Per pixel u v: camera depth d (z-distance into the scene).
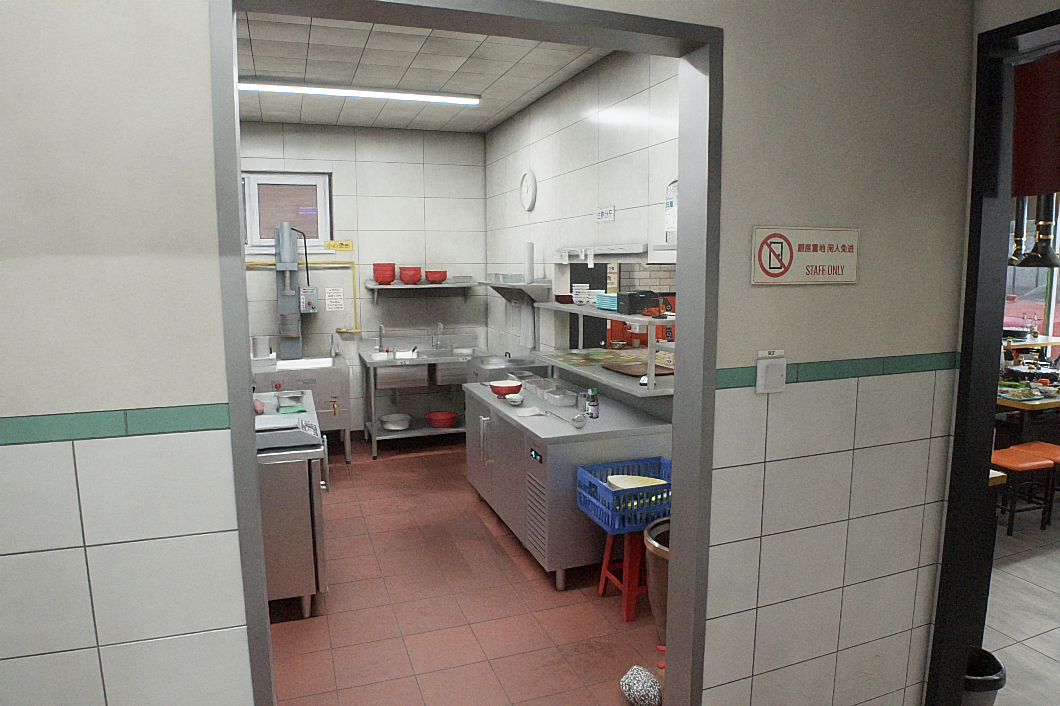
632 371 3.839
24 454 1.124
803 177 1.623
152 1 1.109
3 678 1.149
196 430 1.221
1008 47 1.749
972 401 1.862
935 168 1.775
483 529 4.060
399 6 1.266
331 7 1.263
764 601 1.745
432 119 5.543
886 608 1.917
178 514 1.225
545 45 3.652
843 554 1.825
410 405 6.235
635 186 3.605
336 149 5.736
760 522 1.706
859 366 1.760
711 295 1.567
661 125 3.325
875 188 1.708
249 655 1.297
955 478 1.904
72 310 1.125
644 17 1.424
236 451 1.245
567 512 3.205
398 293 6.071
